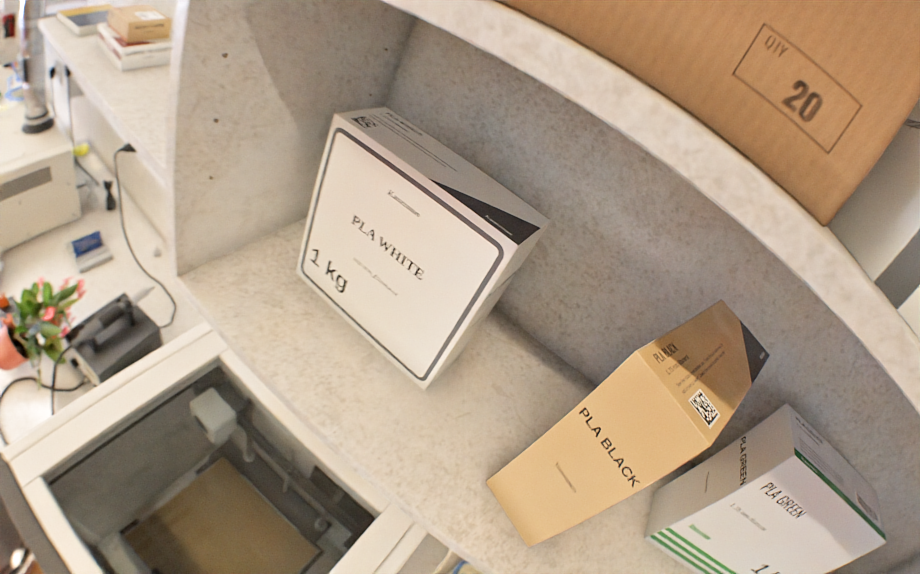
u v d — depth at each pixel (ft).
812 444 0.996
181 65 0.892
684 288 1.472
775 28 0.441
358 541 1.423
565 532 1.275
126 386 1.428
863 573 1.345
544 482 1.110
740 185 0.440
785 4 0.415
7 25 5.681
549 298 1.807
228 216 1.444
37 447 1.071
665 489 1.466
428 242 1.211
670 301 1.523
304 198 1.790
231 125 1.185
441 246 1.192
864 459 1.230
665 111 0.454
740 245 1.293
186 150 1.093
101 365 2.450
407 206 1.201
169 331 3.286
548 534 1.116
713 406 0.827
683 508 1.263
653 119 0.466
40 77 2.646
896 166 0.509
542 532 1.135
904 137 0.501
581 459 1.000
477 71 1.538
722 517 1.127
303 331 1.463
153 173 3.014
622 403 0.893
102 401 1.334
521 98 1.501
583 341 1.805
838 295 0.411
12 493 0.907
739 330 1.175
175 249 1.301
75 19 2.019
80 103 4.228
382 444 1.281
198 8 0.815
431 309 1.309
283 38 1.115
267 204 1.599
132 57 1.858
